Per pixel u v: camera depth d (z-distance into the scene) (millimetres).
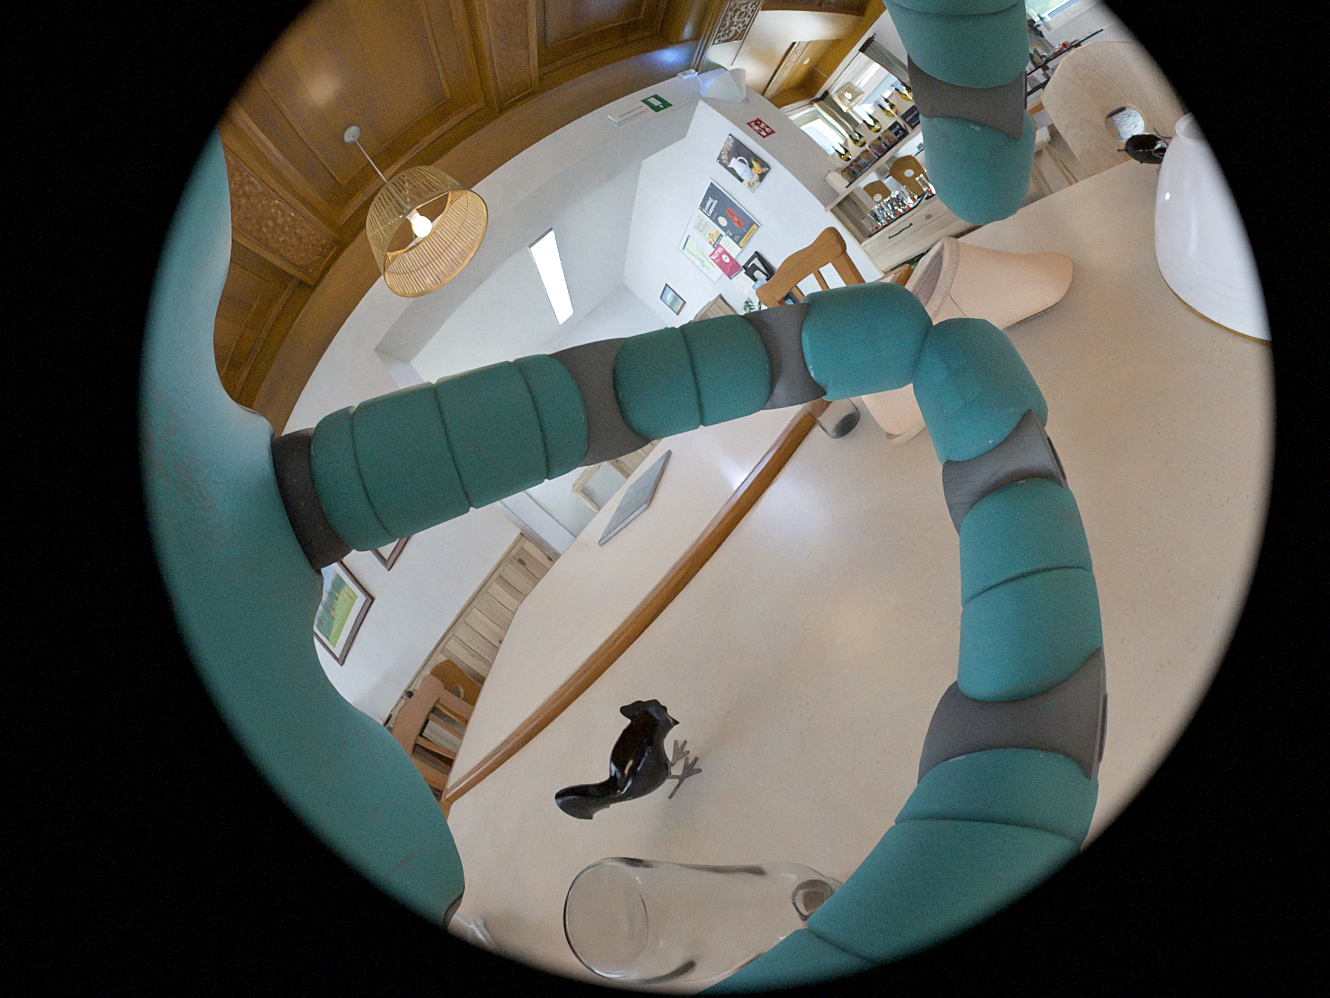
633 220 4020
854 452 270
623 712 138
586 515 5681
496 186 1446
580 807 95
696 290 4484
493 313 3011
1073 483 92
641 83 1650
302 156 415
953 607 111
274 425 869
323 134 444
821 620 169
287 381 880
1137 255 83
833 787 80
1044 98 218
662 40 1478
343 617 1016
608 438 60
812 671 144
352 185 815
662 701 200
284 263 600
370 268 1119
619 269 5328
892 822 50
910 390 198
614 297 5985
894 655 117
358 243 934
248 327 581
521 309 3513
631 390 59
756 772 108
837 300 63
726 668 190
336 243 862
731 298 4059
